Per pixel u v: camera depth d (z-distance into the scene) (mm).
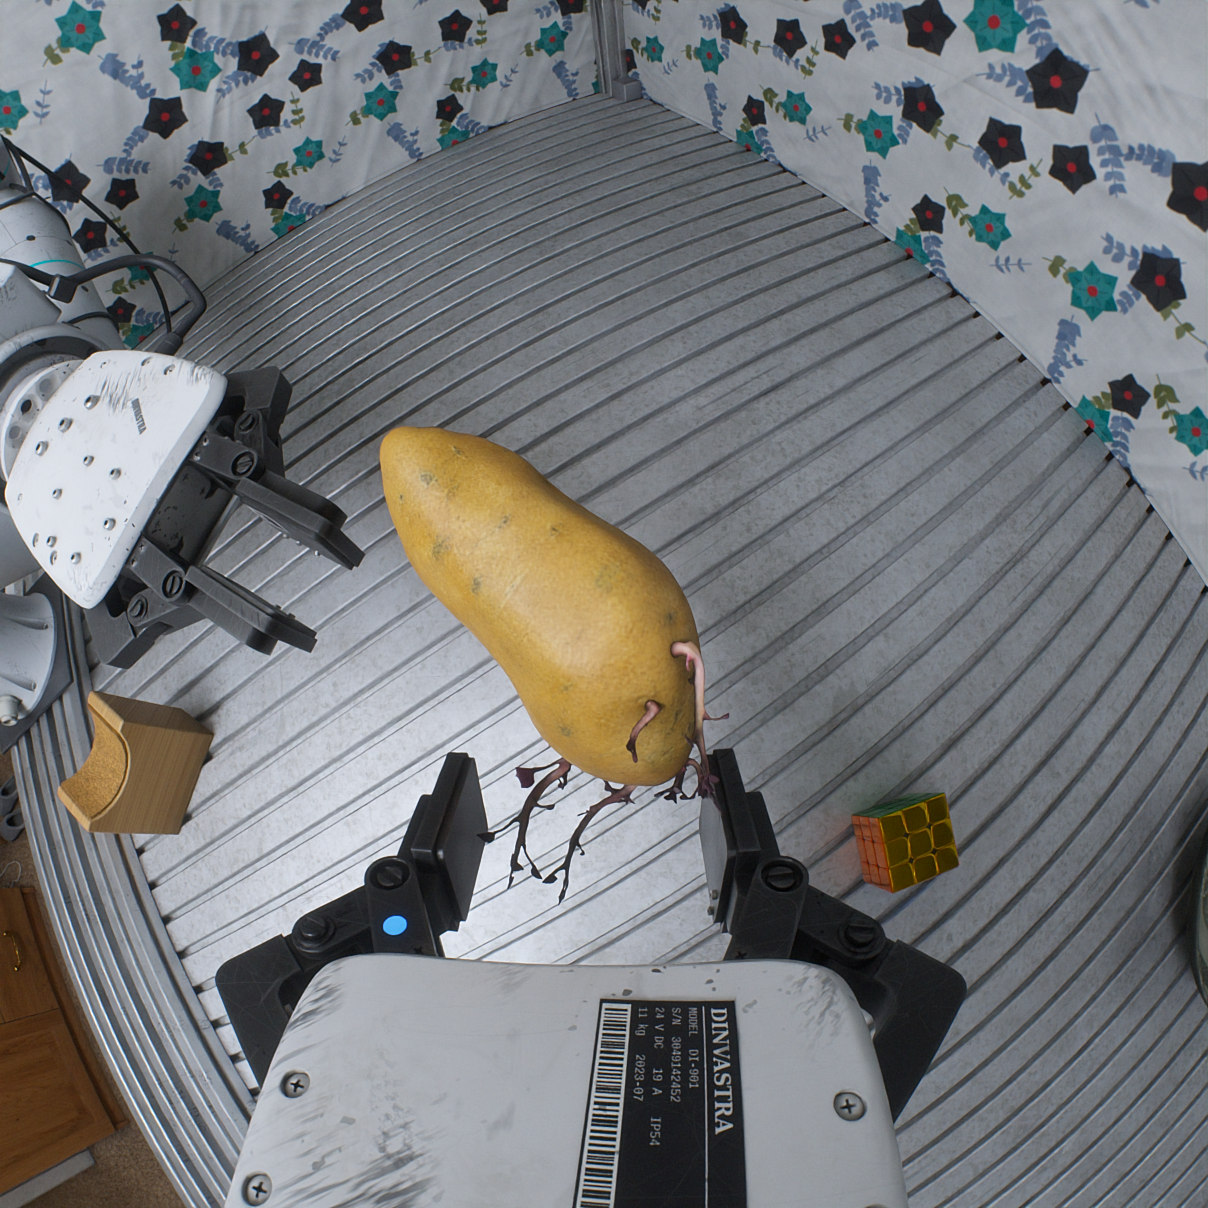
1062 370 441
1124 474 424
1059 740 379
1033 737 374
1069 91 238
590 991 79
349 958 85
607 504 479
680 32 535
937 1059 315
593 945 390
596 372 532
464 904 131
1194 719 349
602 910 386
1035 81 256
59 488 150
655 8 525
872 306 516
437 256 621
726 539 457
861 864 367
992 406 465
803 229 563
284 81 484
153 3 302
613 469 488
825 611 442
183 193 537
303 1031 69
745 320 524
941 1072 303
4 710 412
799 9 380
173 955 397
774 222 571
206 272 667
